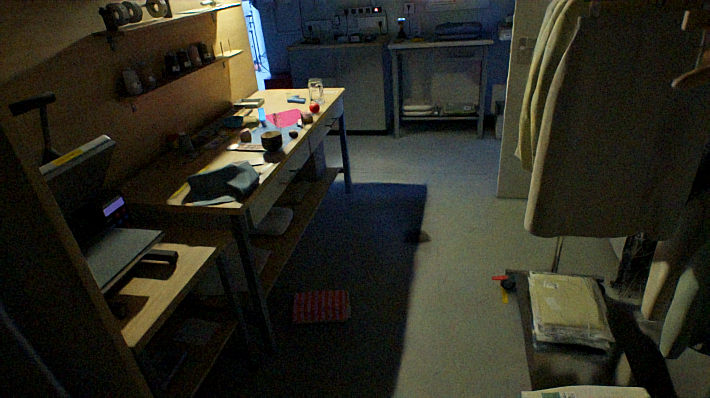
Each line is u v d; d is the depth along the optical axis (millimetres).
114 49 1763
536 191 1448
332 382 1797
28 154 816
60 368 1174
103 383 1160
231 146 2075
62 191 1142
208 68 2251
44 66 1475
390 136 4199
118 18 1783
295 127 2238
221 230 1571
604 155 1353
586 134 1332
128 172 1872
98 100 1701
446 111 3961
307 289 2325
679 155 1273
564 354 1676
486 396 1679
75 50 1591
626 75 1223
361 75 3921
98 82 1698
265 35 4364
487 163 3488
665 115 1268
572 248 2436
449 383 1744
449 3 3822
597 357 1651
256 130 2269
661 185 1350
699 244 1533
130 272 1392
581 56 1222
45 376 1056
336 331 2043
